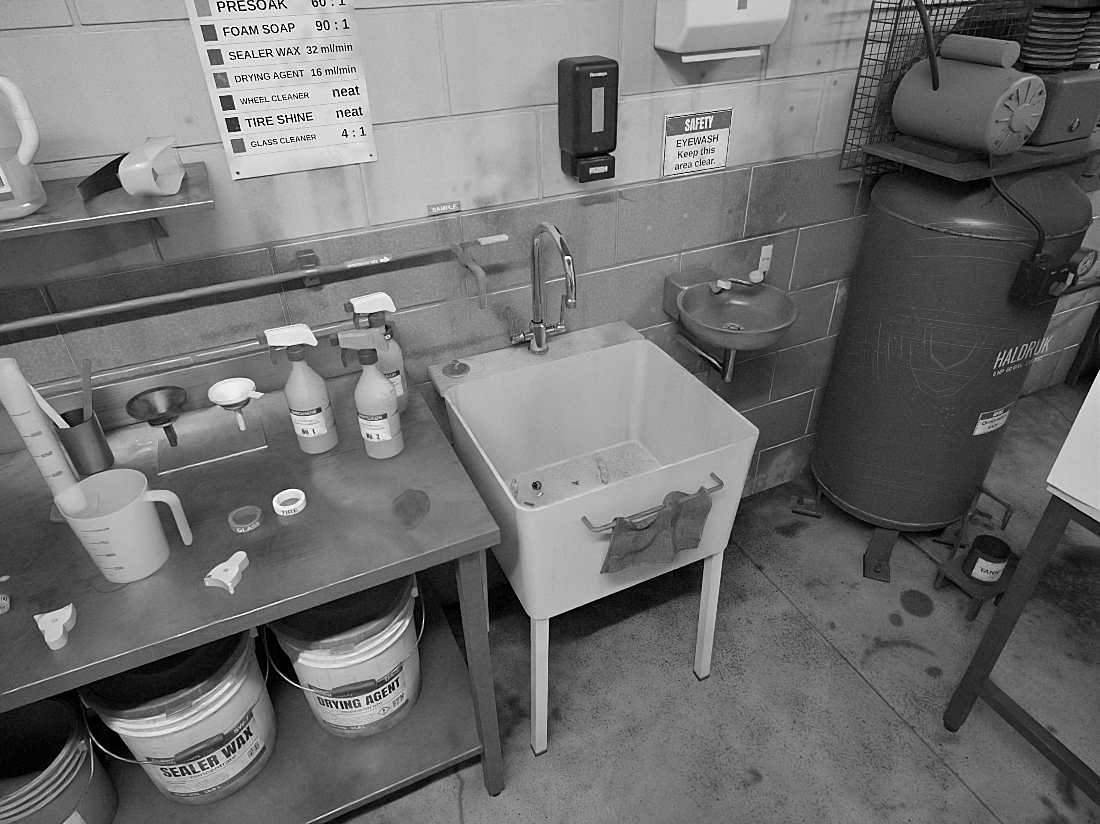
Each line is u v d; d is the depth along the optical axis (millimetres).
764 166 1903
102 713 1291
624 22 1546
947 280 1761
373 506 1276
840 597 2233
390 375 1457
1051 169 1710
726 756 1814
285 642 1440
